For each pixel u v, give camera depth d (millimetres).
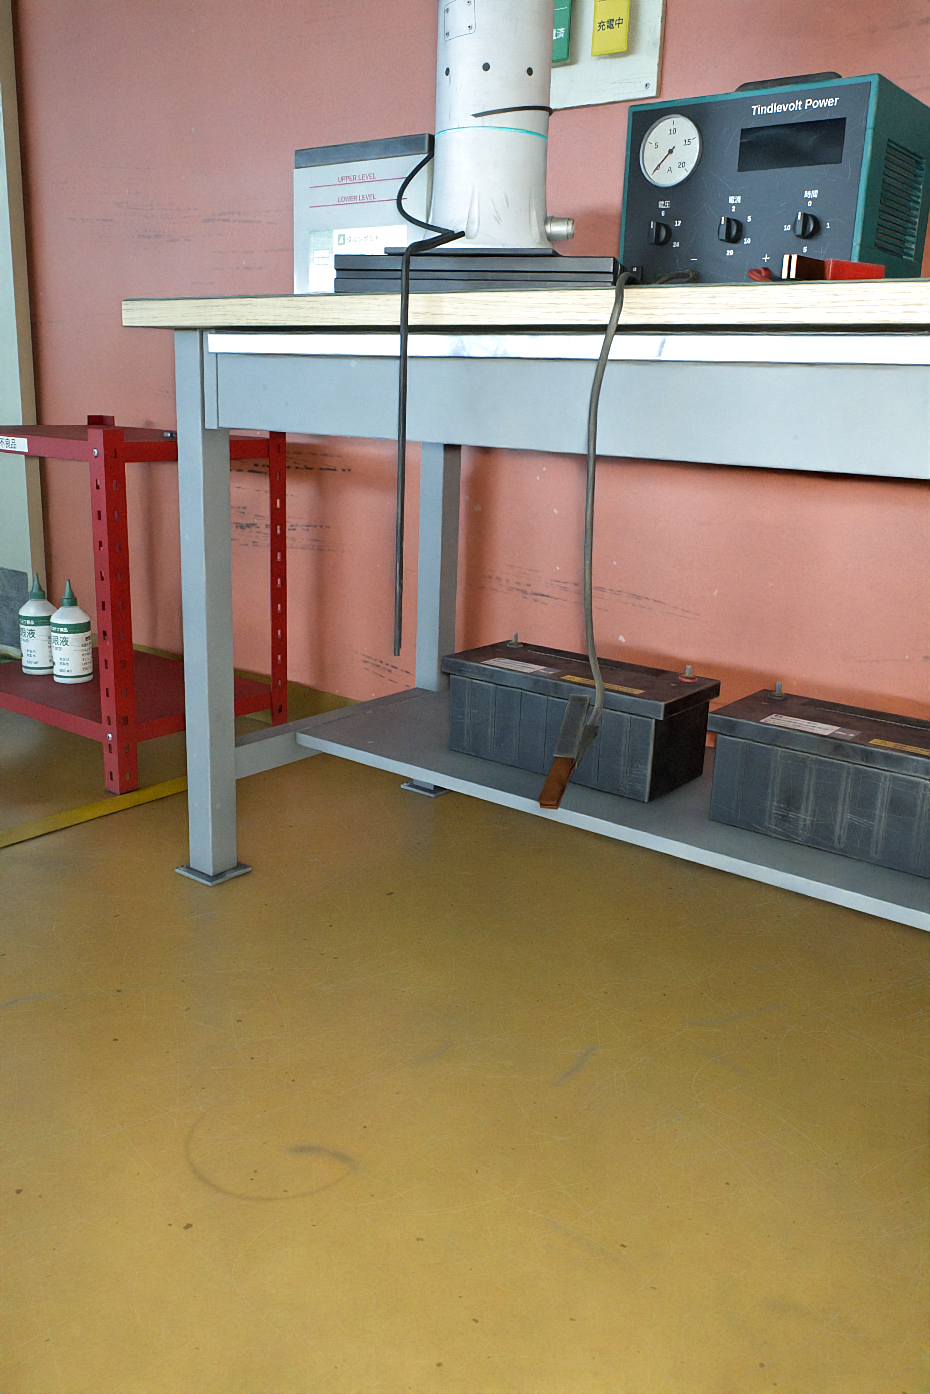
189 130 2281
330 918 1582
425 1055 1267
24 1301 913
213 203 2278
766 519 1703
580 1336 898
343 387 1350
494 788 1547
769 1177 1089
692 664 1822
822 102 1239
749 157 1297
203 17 2201
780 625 1720
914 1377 871
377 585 2201
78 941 1494
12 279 2642
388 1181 1065
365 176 1466
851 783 1332
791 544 1686
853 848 1345
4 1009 1329
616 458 1836
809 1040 1323
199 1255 967
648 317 1044
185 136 2291
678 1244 999
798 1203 1055
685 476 1769
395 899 1648
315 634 2330
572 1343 891
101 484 1875
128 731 1999
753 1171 1096
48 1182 1048
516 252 1204
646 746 1491
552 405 1181
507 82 1200
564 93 1760
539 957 1494
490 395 1225
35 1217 1004
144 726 2029
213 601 1588
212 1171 1070
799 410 1026
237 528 2413
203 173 2279
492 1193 1054
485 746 1656
